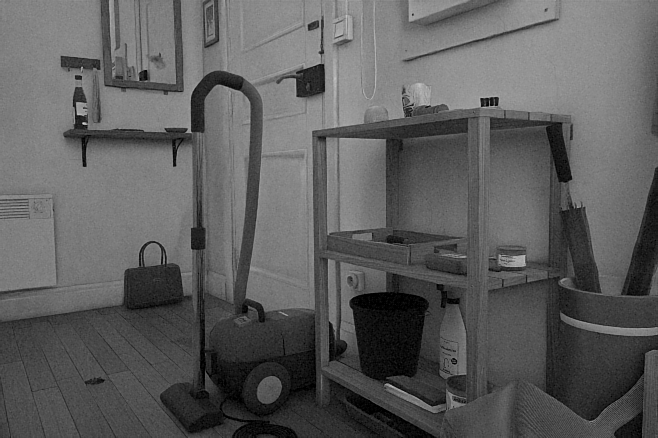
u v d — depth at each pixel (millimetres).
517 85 1315
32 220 2499
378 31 1739
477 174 1029
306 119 2134
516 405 952
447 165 1521
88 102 2695
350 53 1869
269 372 1495
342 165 1946
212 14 2825
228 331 1539
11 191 2530
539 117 1120
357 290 1911
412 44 1589
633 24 1082
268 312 1709
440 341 1453
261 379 1482
